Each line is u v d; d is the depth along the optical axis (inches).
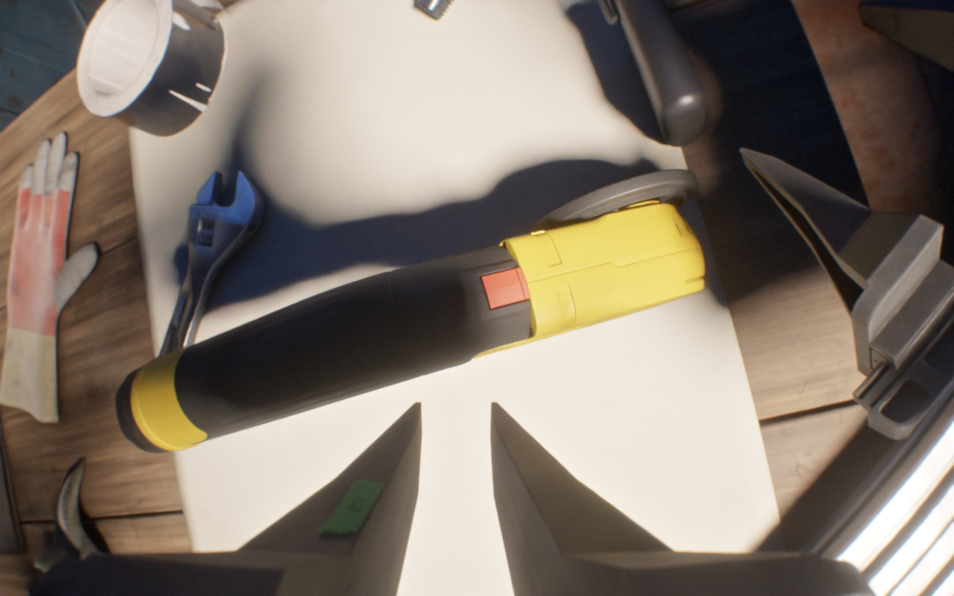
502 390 10.68
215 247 12.89
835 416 8.57
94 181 15.61
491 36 11.03
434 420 11.18
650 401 9.68
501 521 4.18
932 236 4.06
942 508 6.88
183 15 12.28
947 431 6.94
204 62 13.07
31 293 16.16
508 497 3.87
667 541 9.46
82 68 13.16
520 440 4.01
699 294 9.44
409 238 11.54
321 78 12.54
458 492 10.93
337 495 3.21
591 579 2.24
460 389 11.00
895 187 33.42
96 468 15.14
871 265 4.42
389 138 11.80
